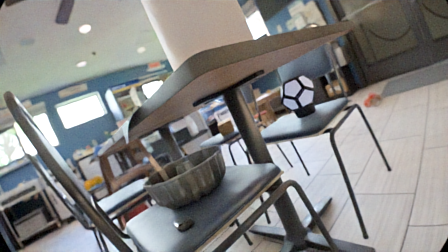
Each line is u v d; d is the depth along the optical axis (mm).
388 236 678
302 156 1771
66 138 4048
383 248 644
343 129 1915
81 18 2527
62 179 330
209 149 741
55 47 2796
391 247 630
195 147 3546
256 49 366
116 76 4895
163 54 5307
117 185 1596
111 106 4487
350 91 2991
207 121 5953
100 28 2961
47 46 2668
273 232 951
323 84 3248
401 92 2065
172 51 404
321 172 1369
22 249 2723
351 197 733
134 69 5184
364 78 3059
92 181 2439
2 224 2608
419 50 2470
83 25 2666
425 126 1225
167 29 391
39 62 2906
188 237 426
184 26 373
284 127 963
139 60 4937
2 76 2613
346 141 1638
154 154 2302
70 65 3518
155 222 569
